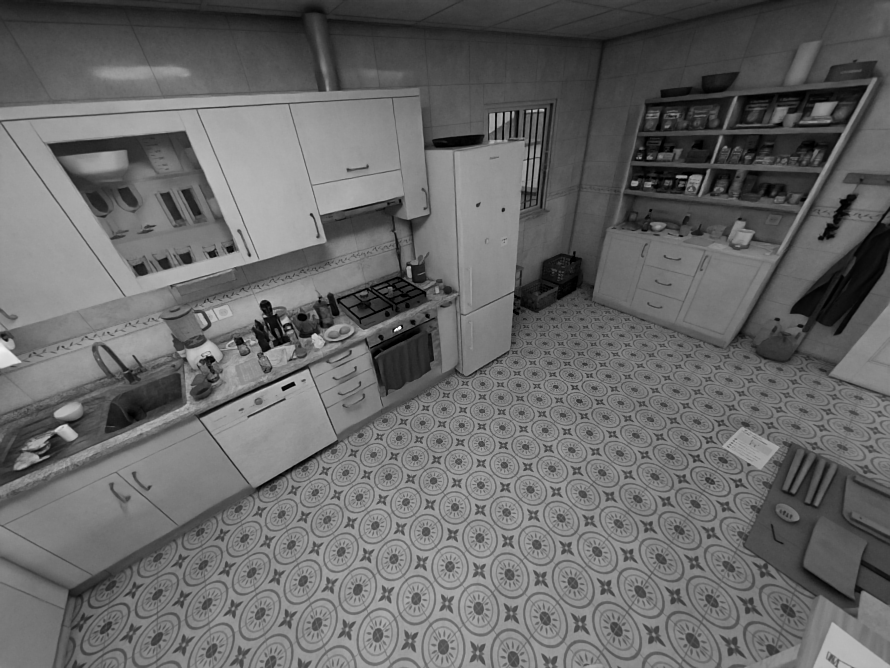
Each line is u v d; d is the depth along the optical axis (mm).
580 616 1479
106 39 1325
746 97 2427
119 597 1696
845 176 2243
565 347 3155
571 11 2024
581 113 3293
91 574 1654
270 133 1536
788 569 1548
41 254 1252
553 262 4054
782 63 2267
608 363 2907
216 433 1740
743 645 1353
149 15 1367
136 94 1438
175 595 1683
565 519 1836
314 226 1841
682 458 2083
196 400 1640
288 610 1591
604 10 2071
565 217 3894
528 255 3758
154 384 1815
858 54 2014
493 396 2689
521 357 3084
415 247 2674
